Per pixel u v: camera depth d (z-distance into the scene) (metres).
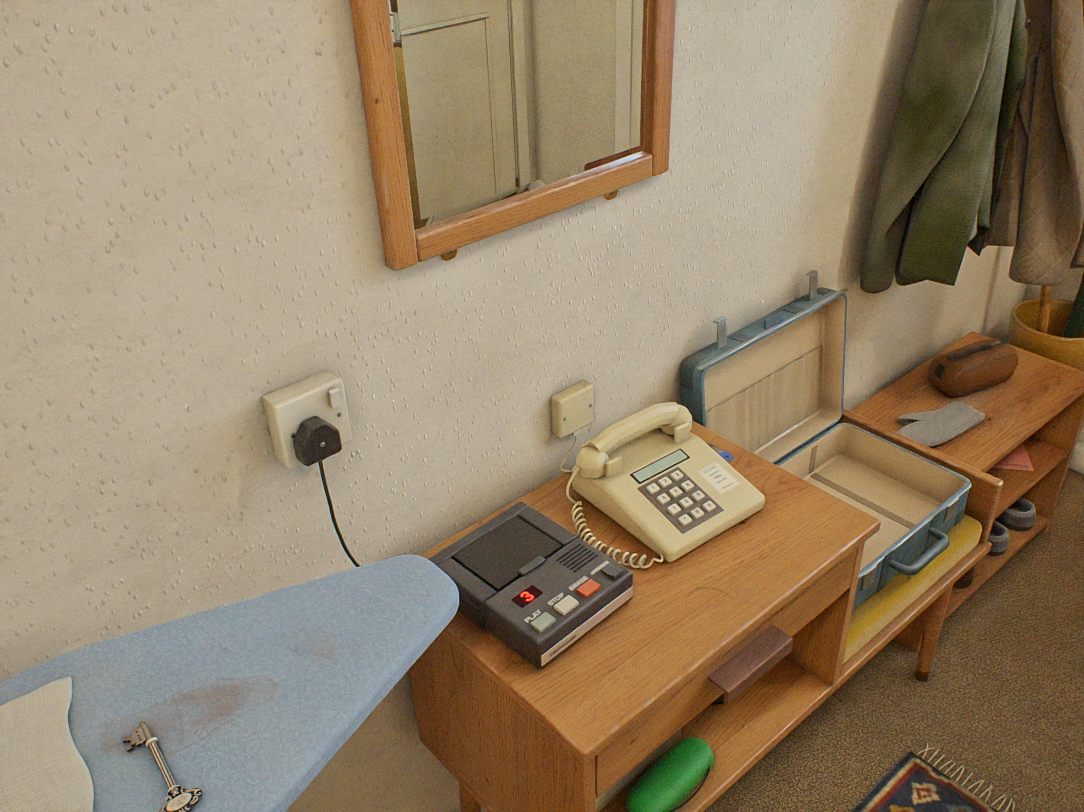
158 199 0.920
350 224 1.071
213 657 0.977
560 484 1.454
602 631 1.204
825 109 1.588
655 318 1.508
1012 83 1.631
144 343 0.968
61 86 0.828
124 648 0.992
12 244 0.852
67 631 1.040
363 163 1.052
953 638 2.100
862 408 2.063
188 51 0.885
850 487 1.836
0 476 0.926
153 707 0.927
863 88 1.637
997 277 2.341
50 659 0.986
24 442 0.928
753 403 1.749
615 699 1.116
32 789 0.855
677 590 1.259
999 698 1.965
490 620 1.183
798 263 1.721
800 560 1.299
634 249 1.409
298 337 1.085
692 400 1.597
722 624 1.207
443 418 1.286
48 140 0.838
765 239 1.622
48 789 0.854
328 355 1.122
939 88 1.588
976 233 1.809
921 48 1.603
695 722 1.487
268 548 1.177
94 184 0.877
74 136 0.850
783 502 1.402
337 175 1.036
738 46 1.383
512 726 1.203
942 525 1.696
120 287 0.929
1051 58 1.616
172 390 1.008
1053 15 1.587
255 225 0.996
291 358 1.090
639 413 1.402
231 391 1.055
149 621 1.104
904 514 1.766
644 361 1.533
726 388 1.691
